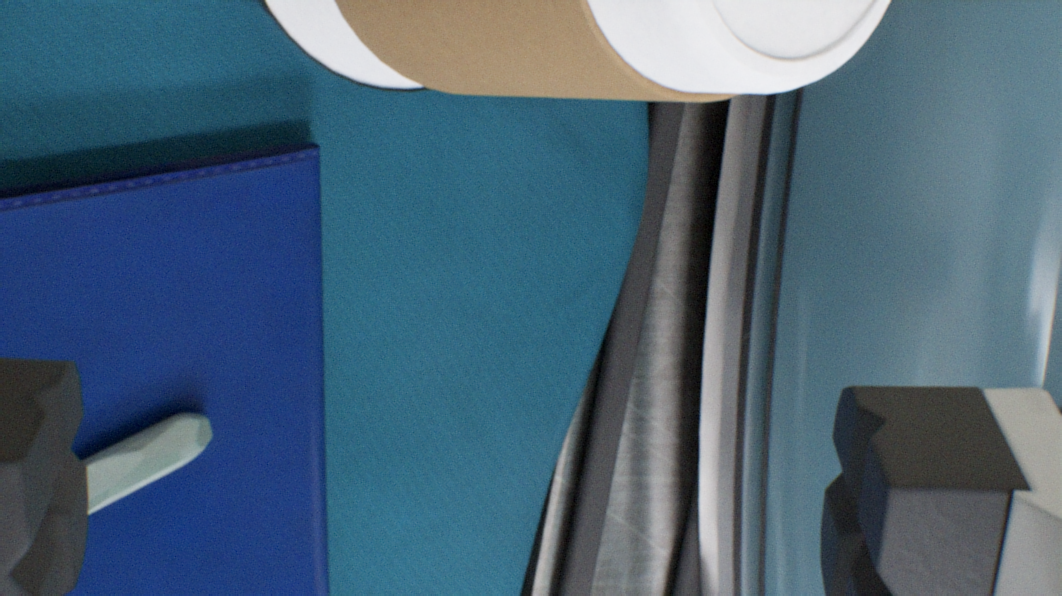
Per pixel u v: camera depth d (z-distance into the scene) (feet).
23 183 0.985
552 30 0.812
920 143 1.177
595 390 1.313
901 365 1.222
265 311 1.056
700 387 1.371
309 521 1.118
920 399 0.433
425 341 1.164
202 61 1.022
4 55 0.959
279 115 1.060
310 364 1.085
